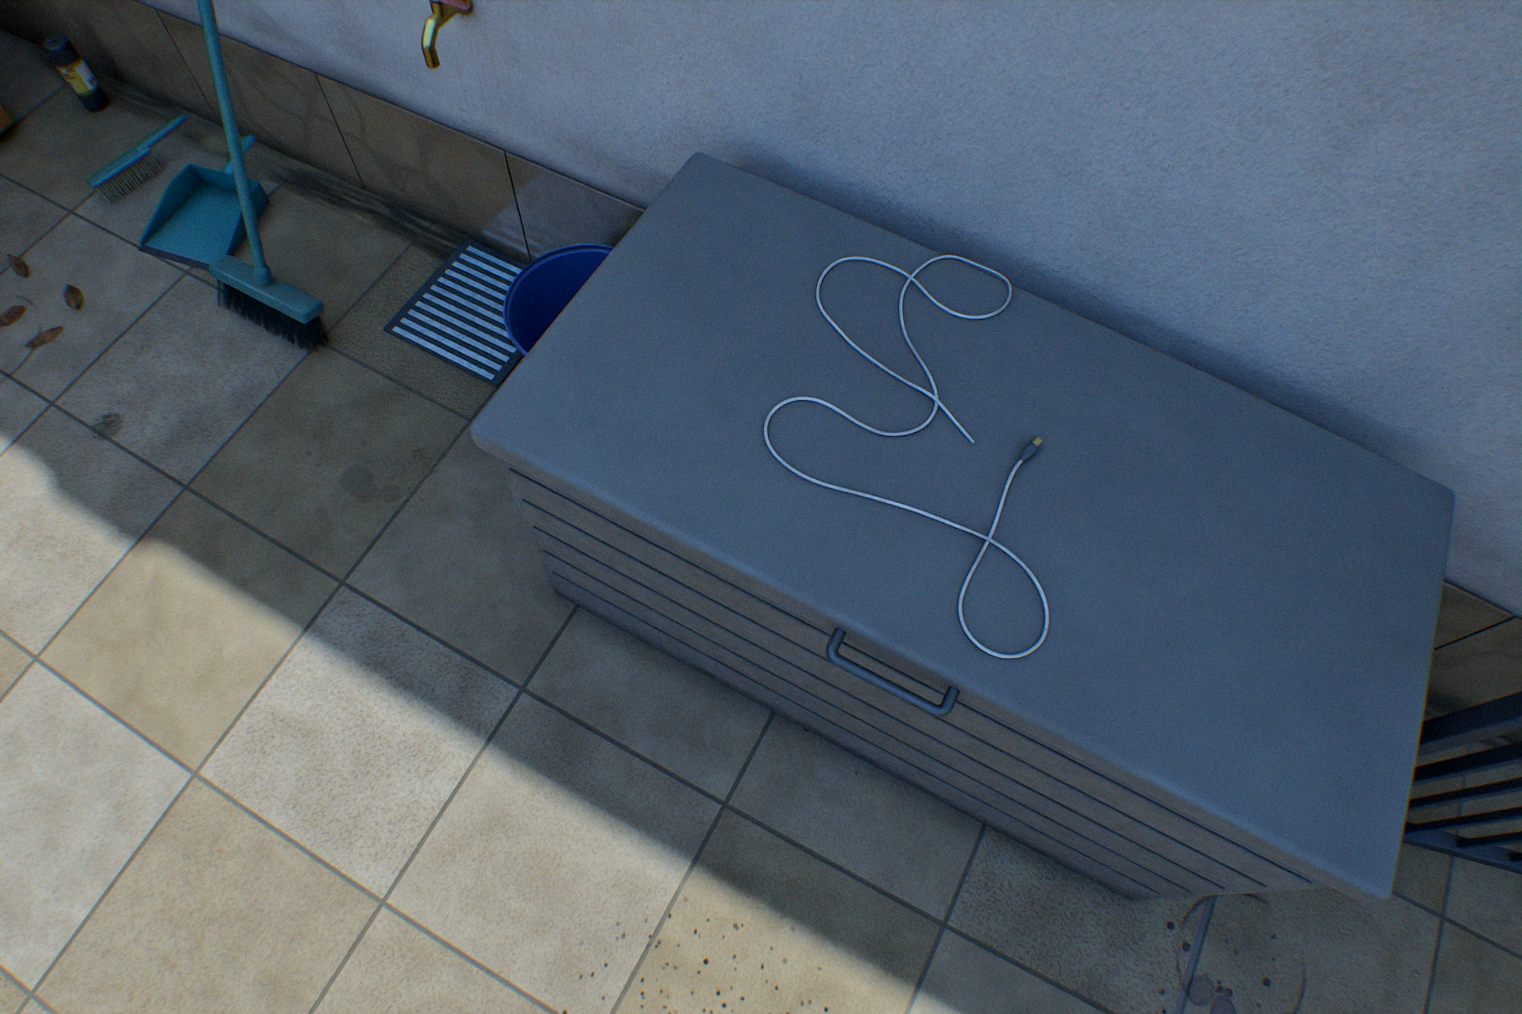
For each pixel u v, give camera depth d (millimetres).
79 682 1424
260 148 2002
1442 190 848
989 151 1097
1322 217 941
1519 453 1045
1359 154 865
